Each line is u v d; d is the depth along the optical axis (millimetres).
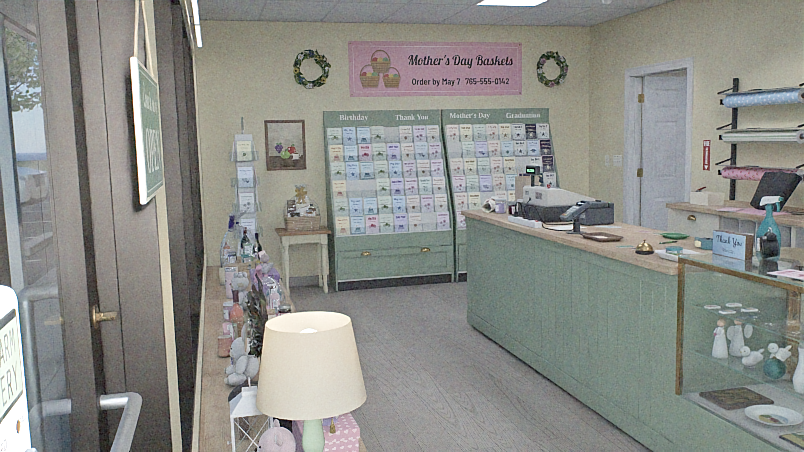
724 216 5235
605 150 7843
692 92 6364
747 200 5795
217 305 4683
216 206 7211
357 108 7463
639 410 3449
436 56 7605
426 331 5633
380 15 6978
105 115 1236
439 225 7400
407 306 6486
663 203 7518
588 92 8106
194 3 4466
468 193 7518
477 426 3763
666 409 3237
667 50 6692
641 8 6950
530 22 7641
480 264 5432
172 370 1477
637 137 7384
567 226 4491
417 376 4575
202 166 7135
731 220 5271
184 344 2927
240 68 7123
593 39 7958
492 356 4952
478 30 7700
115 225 1269
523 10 6899
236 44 7089
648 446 3378
